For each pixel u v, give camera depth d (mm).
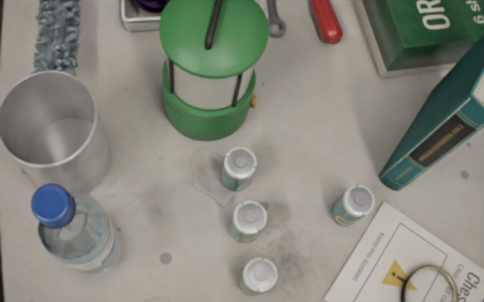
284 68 679
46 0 624
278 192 616
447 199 639
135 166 606
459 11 642
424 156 530
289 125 650
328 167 635
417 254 603
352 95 677
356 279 584
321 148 643
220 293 564
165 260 570
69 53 598
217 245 584
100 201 585
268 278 518
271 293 571
